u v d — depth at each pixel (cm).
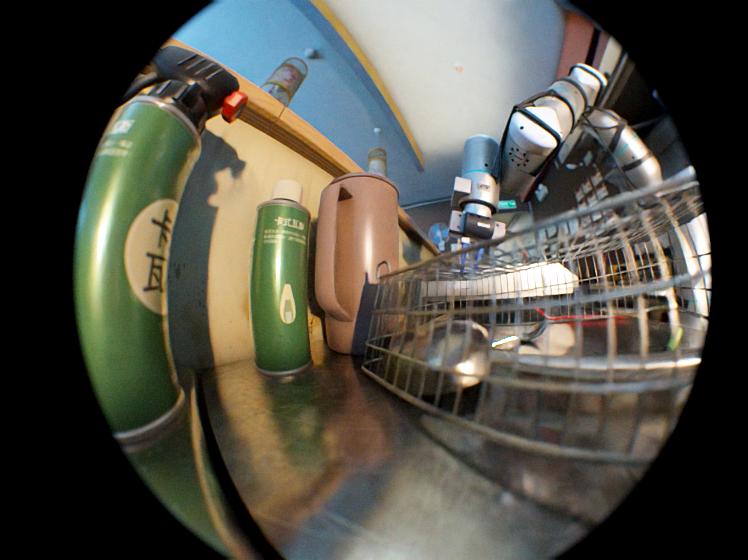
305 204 22.9
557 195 142.3
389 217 21.4
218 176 10.2
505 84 74.5
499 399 7.9
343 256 19.0
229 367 10.1
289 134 16.1
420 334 12.7
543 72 43.8
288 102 51.7
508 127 19.3
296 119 15.1
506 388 8.8
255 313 11.4
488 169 27.7
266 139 14.8
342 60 67.1
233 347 12.0
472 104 110.2
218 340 10.6
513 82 68.9
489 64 60.2
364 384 12.0
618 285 34.5
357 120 140.9
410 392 9.6
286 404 7.9
